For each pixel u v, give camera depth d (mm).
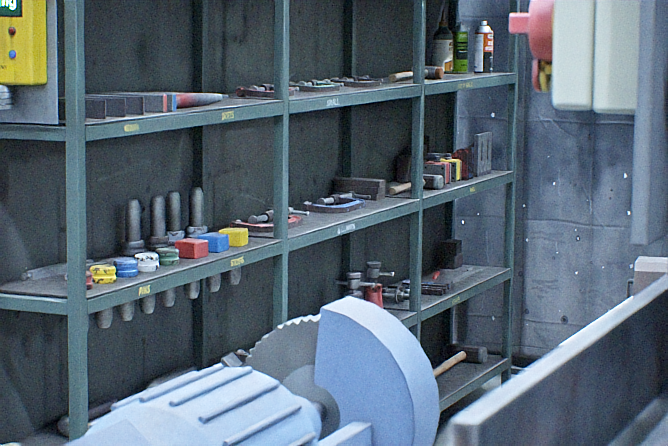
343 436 1663
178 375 4229
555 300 6338
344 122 5277
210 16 4419
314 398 1758
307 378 1762
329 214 4813
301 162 5012
